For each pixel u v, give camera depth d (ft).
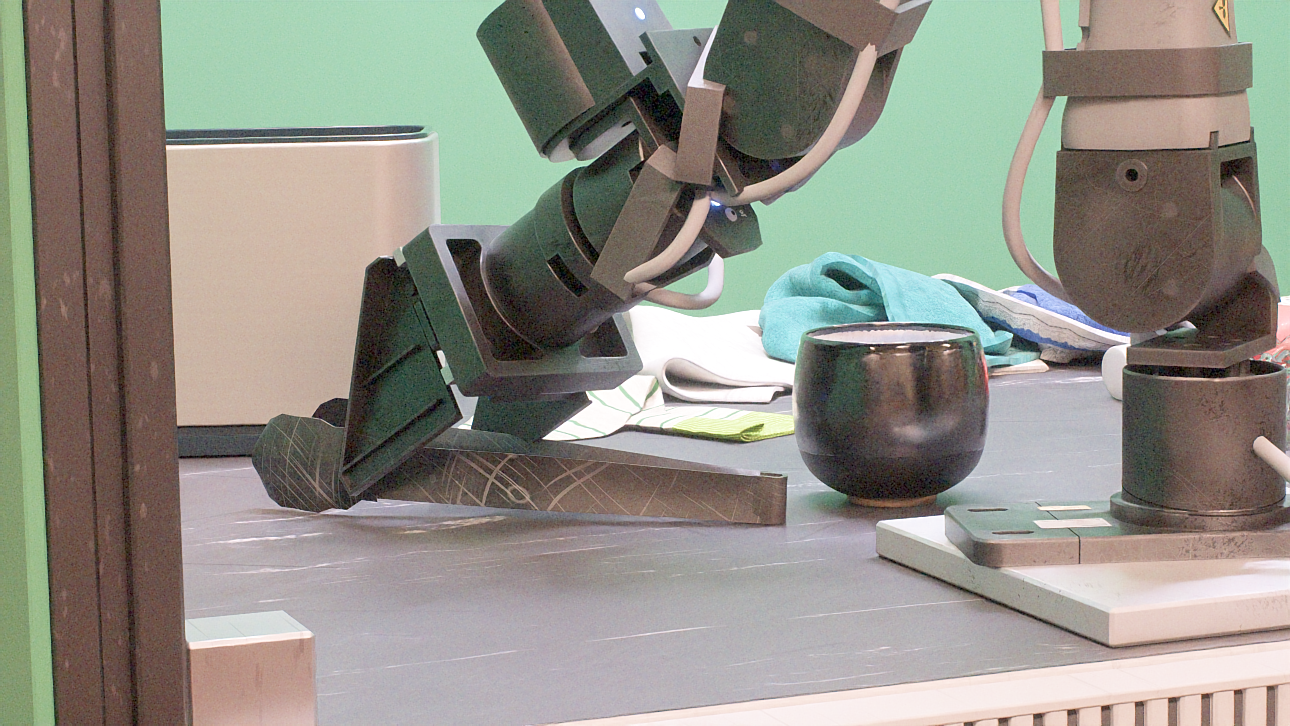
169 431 2.924
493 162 6.152
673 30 4.011
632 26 4.041
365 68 6.033
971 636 3.464
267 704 2.997
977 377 4.260
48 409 2.879
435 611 3.658
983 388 4.276
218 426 4.868
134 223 2.890
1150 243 3.658
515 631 3.538
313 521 4.281
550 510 4.256
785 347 5.688
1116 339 5.654
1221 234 3.639
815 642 3.449
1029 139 3.712
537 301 4.112
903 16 3.832
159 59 2.882
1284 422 3.708
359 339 4.212
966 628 3.506
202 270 4.827
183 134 5.129
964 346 4.243
